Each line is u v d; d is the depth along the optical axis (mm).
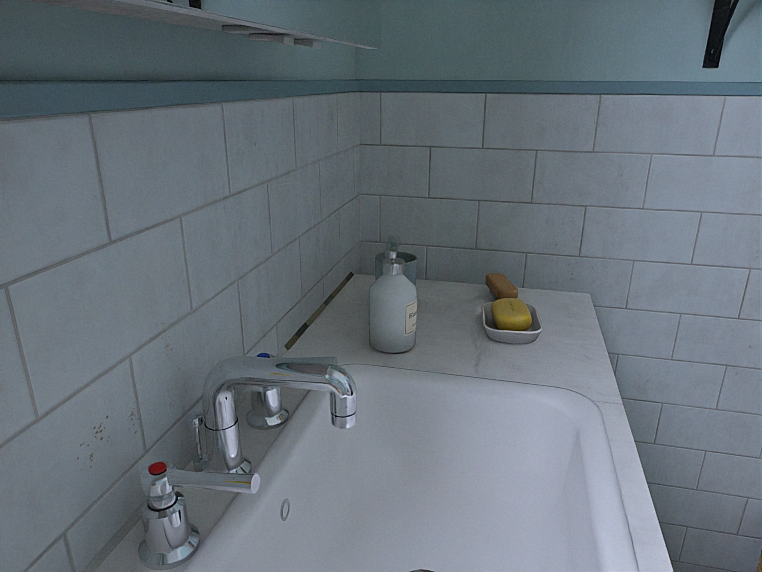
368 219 1175
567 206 1073
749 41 926
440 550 628
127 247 469
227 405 532
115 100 436
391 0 1031
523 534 648
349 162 1068
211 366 623
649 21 949
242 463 565
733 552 1238
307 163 854
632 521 510
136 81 459
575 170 1048
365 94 1091
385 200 1153
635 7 947
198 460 569
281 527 561
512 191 1088
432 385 733
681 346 1112
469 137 1073
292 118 784
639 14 949
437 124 1078
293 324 855
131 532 494
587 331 893
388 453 757
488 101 1043
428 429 747
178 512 457
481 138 1068
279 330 804
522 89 1020
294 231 827
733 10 866
